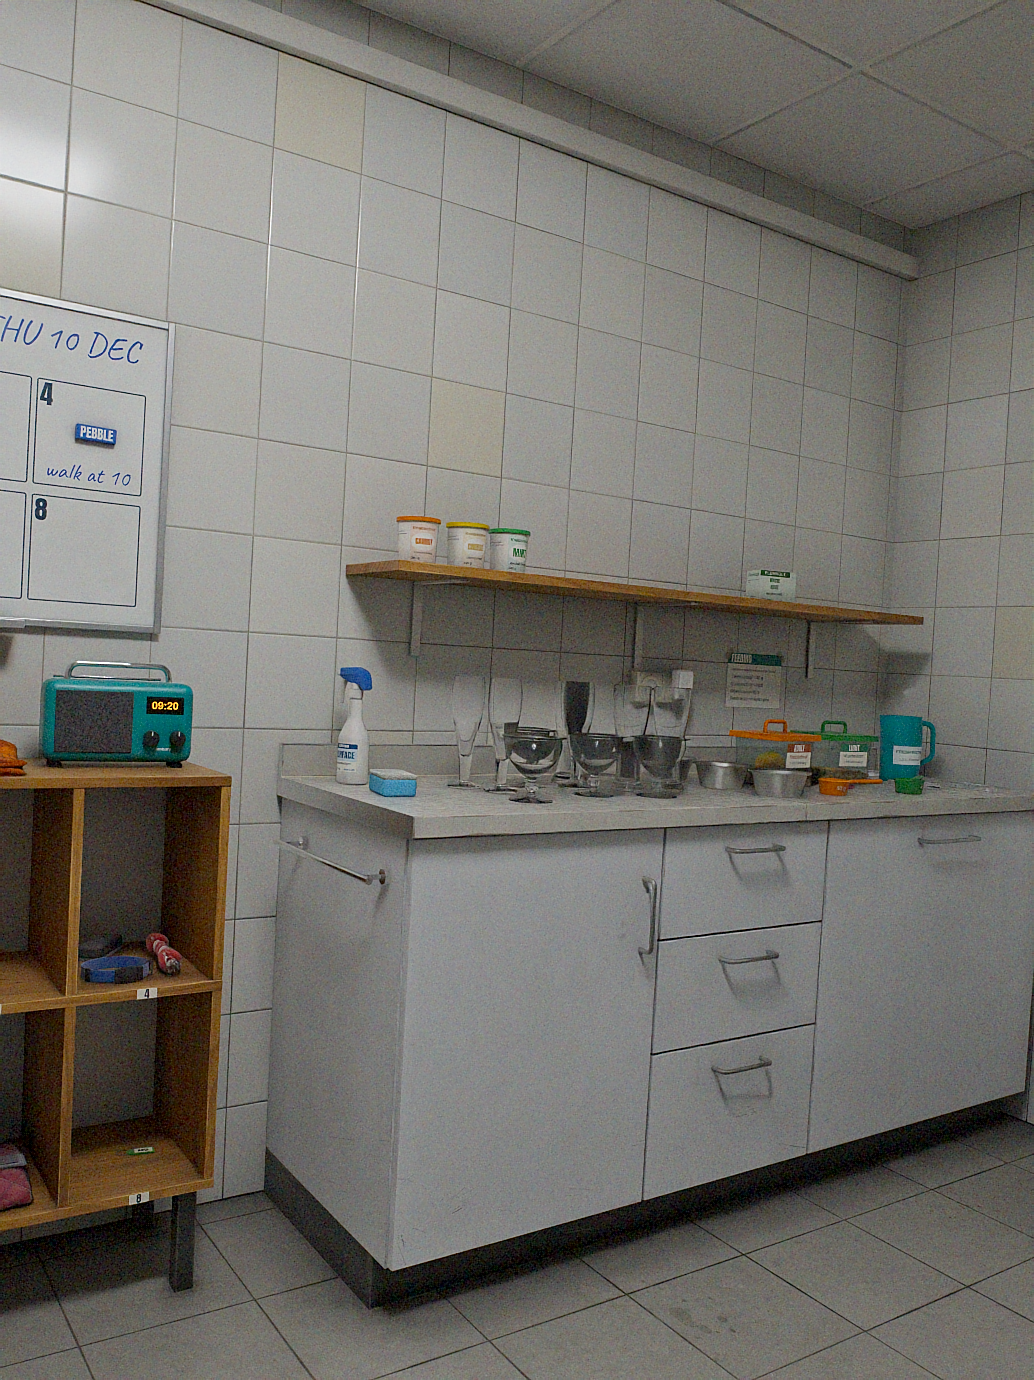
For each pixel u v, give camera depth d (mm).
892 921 2658
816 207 3214
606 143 2755
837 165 3034
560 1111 2141
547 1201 2136
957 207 3254
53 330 2100
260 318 2332
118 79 2150
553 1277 2159
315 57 2342
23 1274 2060
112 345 2160
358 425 2467
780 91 2665
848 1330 2029
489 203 2619
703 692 3071
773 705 3219
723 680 3109
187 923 2136
